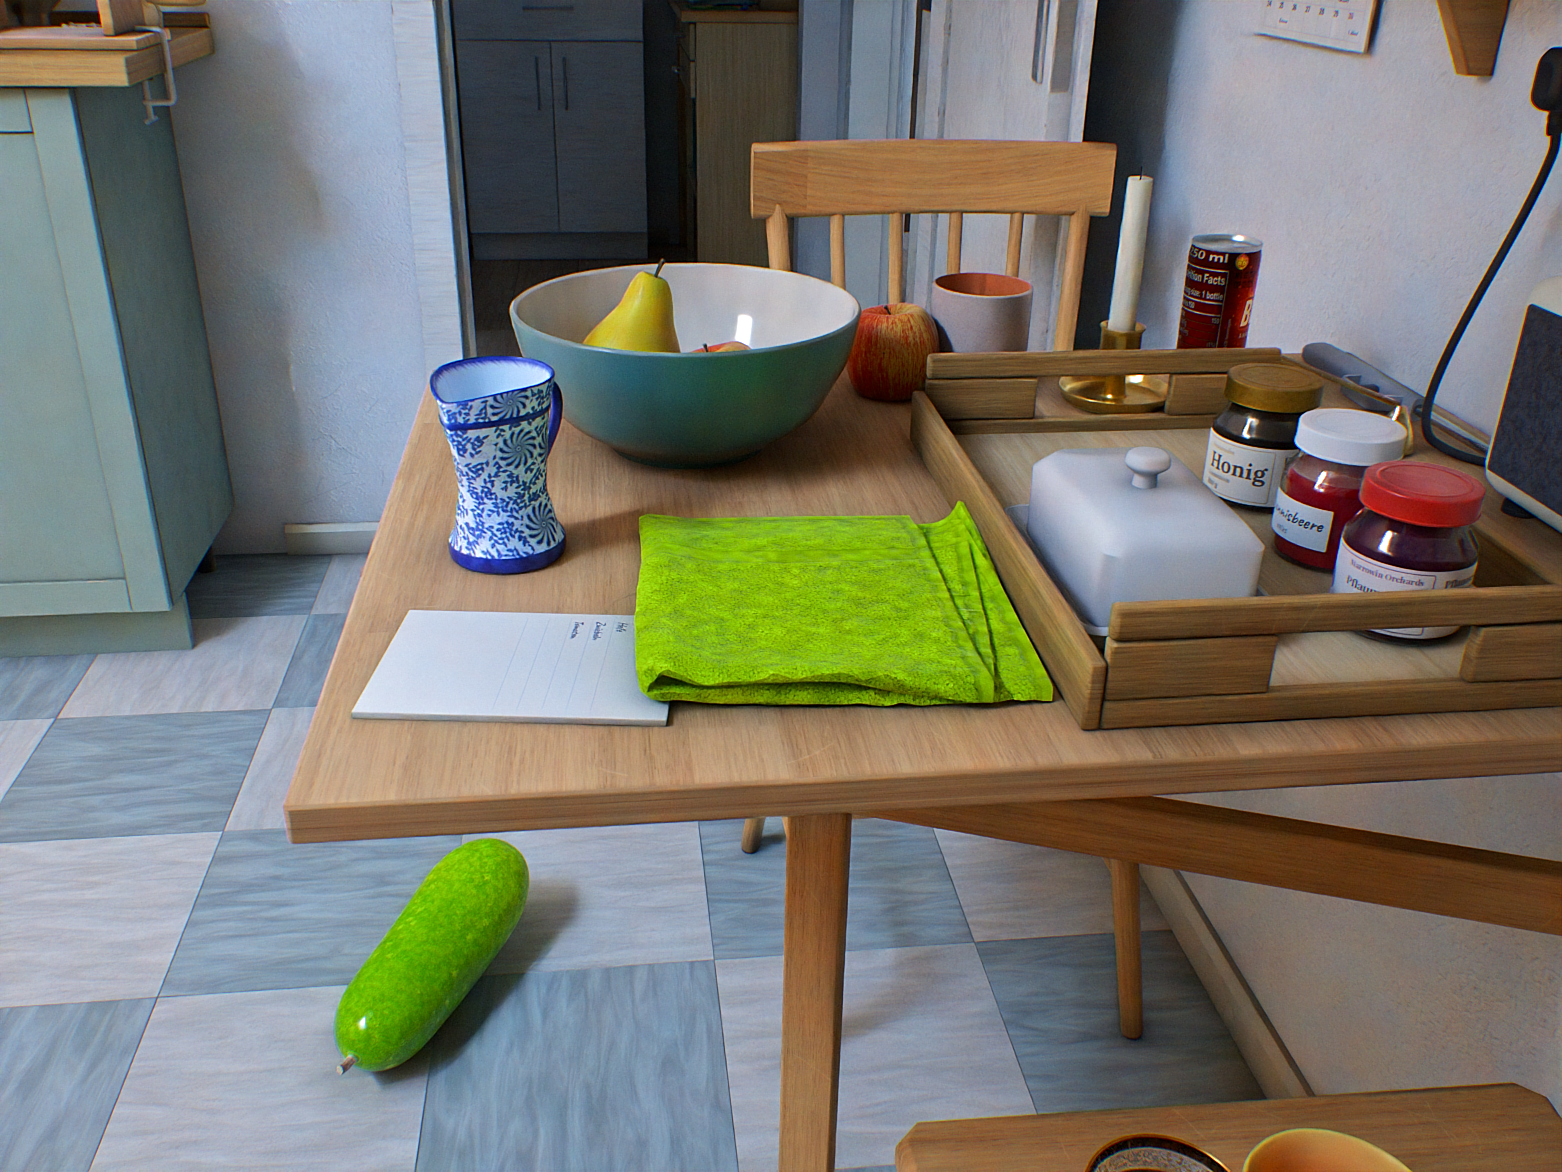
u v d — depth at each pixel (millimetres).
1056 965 1595
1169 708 656
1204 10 1510
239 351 2388
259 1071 1429
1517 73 999
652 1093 1412
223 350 2384
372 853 1758
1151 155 1669
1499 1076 1061
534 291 984
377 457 2499
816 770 623
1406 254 1145
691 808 618
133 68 1794
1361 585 723
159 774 1906
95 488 2030
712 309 1065
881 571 777
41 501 2029
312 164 2271
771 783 617
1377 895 817
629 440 905
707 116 3947
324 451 2482
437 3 2200
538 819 610
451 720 654
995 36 1839
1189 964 1600
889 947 1617
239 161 2255
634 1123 1377
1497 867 791
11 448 1990
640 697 669
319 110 2236
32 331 1924
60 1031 1474
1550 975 998
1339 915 1292
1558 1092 994
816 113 3878
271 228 2306
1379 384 1103
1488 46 1015
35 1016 1493
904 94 3667
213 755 1951
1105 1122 814
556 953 1597
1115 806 839
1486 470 907
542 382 763
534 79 4374
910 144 1442
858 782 622
